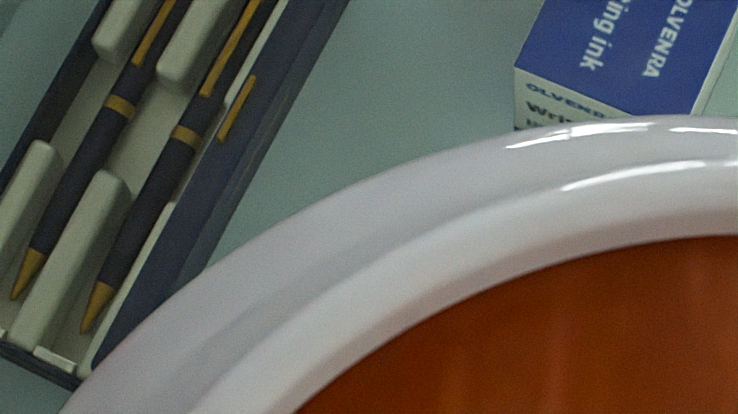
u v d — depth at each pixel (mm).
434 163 181
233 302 175
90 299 612
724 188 121
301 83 608
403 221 178
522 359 124
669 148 181
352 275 119
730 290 126
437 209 178
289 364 117
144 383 173
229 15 638
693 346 125
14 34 645
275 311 176
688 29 590
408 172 180
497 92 648
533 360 124
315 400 123
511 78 649
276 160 639
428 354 124
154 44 631
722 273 126
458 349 124
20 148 611
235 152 547
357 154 640
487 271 121
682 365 125
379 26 651
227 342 175
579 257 125
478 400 123
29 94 640
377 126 643
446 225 120
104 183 611
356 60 648
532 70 584
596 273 126
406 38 651
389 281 118
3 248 607
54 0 649
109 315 601
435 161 181
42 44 645
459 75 649
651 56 587
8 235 607
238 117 548
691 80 586
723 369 125
